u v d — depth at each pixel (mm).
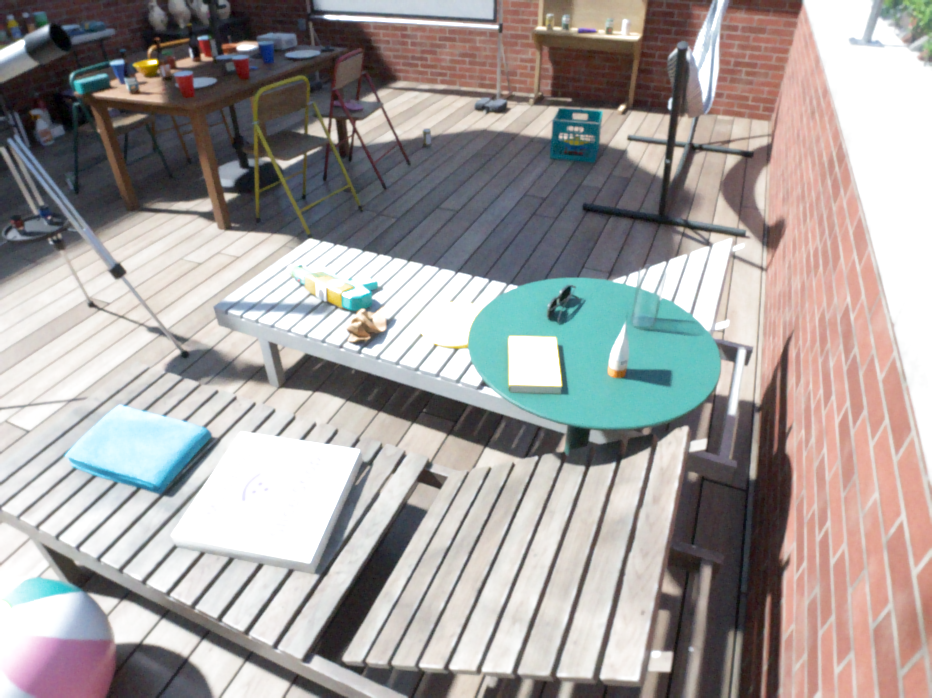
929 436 755
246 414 1866
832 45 2618
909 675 703
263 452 1657
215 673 1534
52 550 1620
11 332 2762
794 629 1194
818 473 1317
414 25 6005
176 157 4607
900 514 852
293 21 6490
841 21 3171
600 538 1122
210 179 3390
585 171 4273
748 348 2121
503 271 3158
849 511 1064
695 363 1399
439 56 6084
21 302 2971
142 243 3462
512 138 4854
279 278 2491
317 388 2435
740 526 1885
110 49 5800
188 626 1636
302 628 1302
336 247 2702
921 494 802
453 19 5385
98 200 3975
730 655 1560
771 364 2294
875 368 1116
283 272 2530
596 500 1218
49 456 1706
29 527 1540
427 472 1699
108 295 3011
